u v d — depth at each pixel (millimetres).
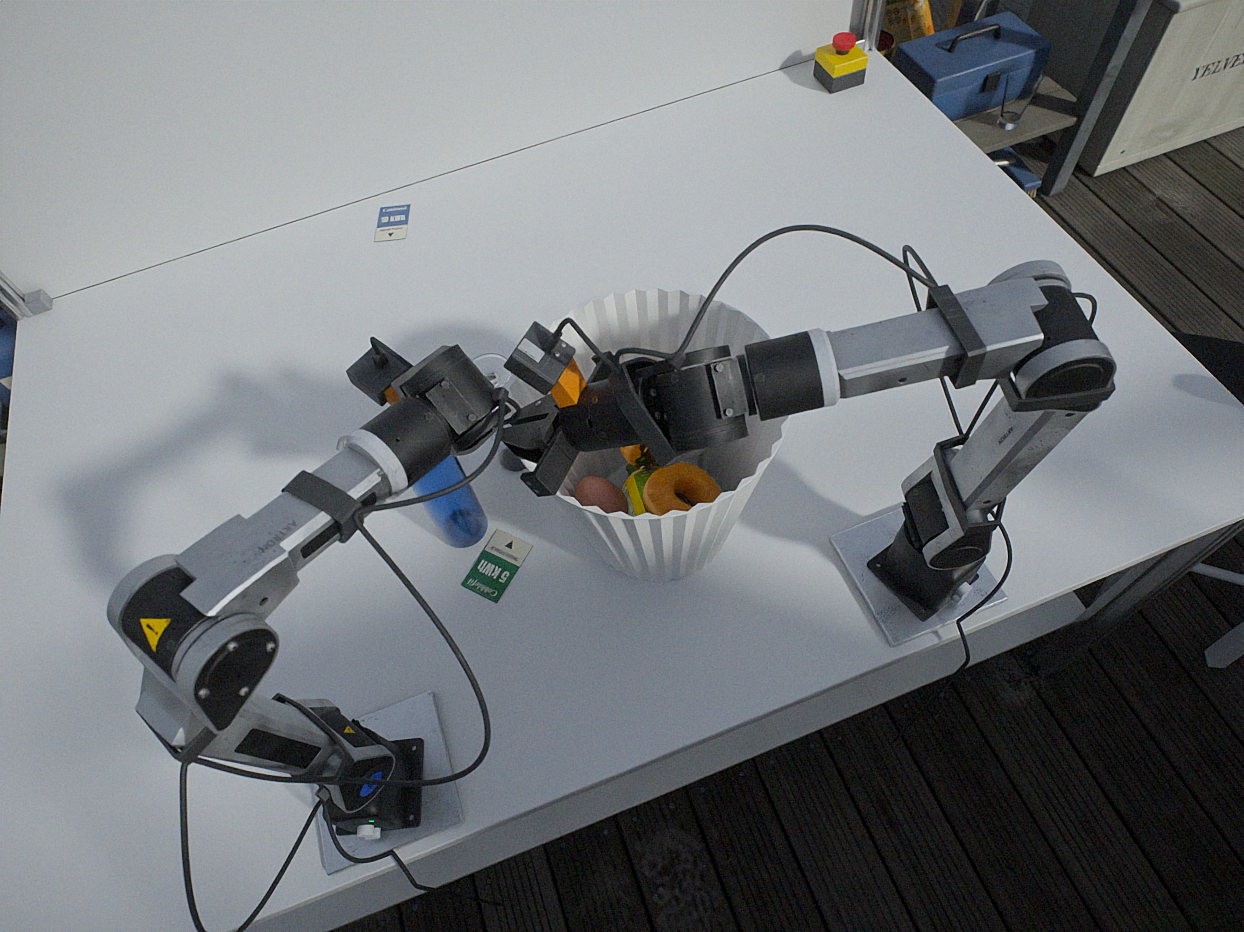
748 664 880
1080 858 1427
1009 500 956
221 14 1079
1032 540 925
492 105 1326
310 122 1241
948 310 548
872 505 970
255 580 494
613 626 919
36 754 902
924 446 1007
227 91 1161
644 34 1320
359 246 1316
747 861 1478
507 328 1185
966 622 881
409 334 1198
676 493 886
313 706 727
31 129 1108
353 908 1290
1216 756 1493
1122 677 1588
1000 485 704
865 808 1506
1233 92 2264
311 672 924
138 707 524
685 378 562
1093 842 1438
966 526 726
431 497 543
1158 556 1157
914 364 546
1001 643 1419
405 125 1300
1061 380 536
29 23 1009
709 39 1369
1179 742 1513
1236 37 2082
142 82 1111
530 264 1253
